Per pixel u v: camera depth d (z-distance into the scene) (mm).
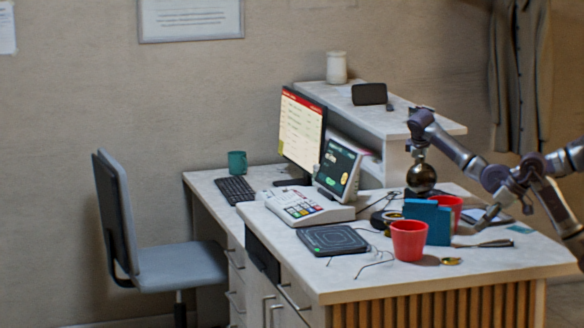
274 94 4828
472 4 4993
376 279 2977
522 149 4845
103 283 4810
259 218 3543
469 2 4987
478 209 3580
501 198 2985
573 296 5294
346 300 2915
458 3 4973
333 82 4743
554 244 3238
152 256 4534
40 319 4768
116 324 4858
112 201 4190
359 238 3269
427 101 5042
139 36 4594
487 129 5162
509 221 3465
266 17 4737
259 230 3438
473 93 5098
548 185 2948
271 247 3313
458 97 5082
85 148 4649
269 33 4758
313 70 4853
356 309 2958
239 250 4021
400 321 2988
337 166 3568
